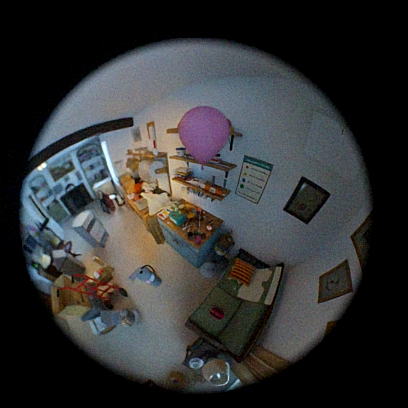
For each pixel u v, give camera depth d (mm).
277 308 668
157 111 952
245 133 622
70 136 589
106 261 1605
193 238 1162
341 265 221
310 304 323
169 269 1680
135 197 1812
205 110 275
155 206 1661
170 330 915
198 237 1077
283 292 778
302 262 769
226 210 1249
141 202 1623
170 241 1733
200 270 1650
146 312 1077
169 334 863
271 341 348
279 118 381
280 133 447
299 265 797
